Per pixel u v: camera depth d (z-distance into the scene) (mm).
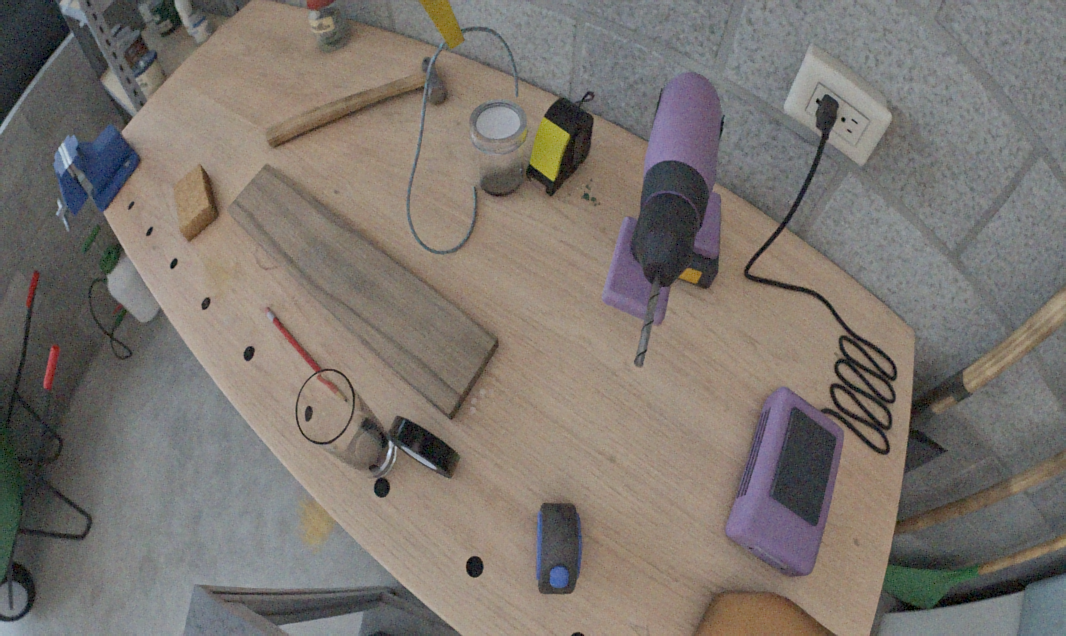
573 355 476
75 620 987
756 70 431
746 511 362
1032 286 278
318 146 615
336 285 495
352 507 415
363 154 603
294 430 445
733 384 459
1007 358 315
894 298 485
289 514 1235
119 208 600
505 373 469
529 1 552
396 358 458
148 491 1236
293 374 471
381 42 722
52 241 1079
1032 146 204
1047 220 222
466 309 500
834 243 510
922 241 401
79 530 1141
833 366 464
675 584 381
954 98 267
